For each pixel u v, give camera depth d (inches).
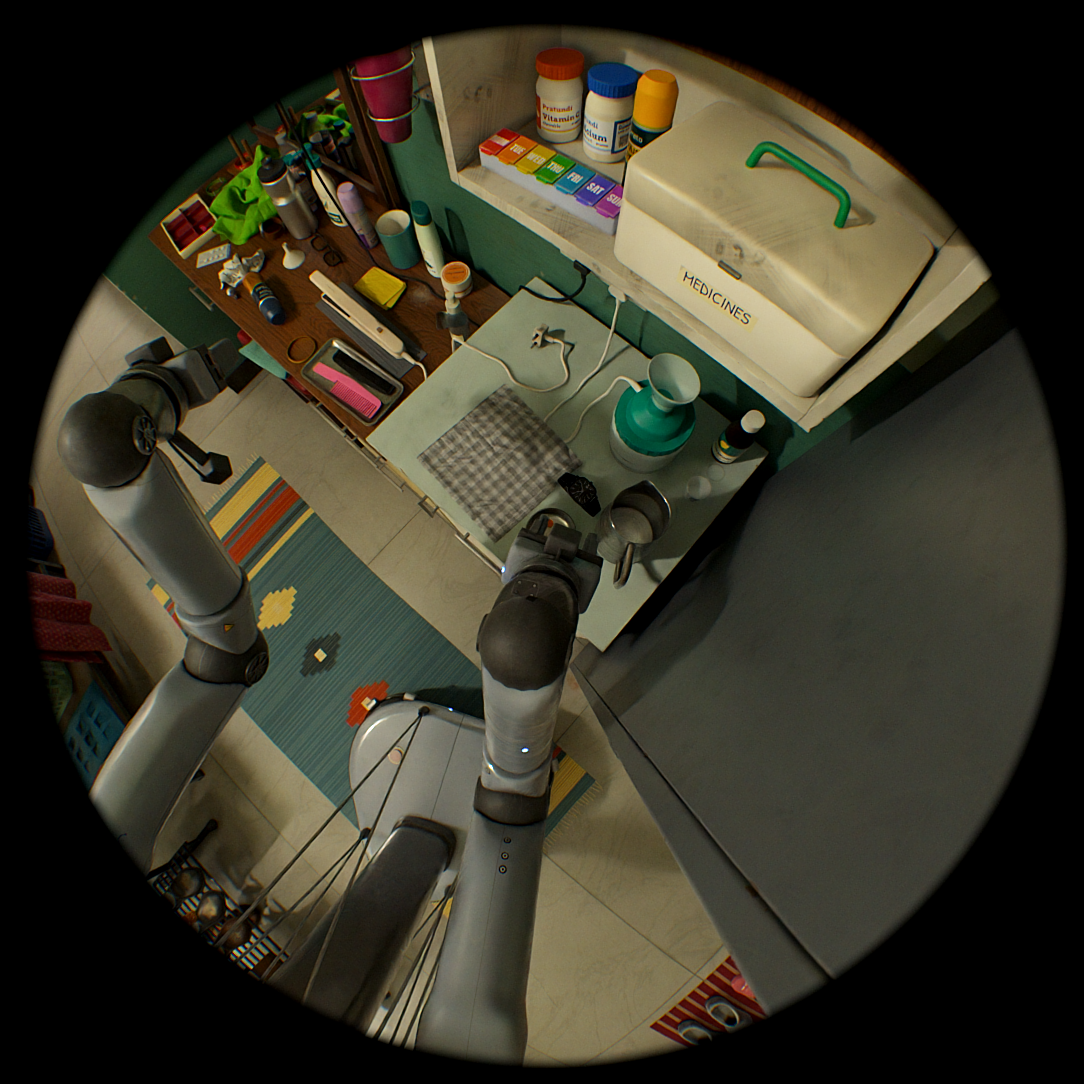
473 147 17.92
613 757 57.92
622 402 26.27
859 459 16.29
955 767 4.49
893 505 11.04
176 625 61.46
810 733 7.56
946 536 7.95
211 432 67.16
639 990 51.84
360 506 64.57
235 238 39.69
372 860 36.98
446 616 61.52
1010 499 6.71
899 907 3.71
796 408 16.08
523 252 32.29
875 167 12.64
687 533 28.87
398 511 64.38
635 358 31.26
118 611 61.86
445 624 61.32
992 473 7.73
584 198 16.77
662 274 16.09
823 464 20.70
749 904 5.68
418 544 63.45
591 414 30.47
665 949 52.97
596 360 31.24
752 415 25.08
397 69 19.64
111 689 54.53
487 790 21.08
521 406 30.58
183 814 56.29
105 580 62.79
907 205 12.92
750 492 34.43
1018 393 8.30
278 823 56.32
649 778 11.97
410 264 38.02
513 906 16.78
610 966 52.63
